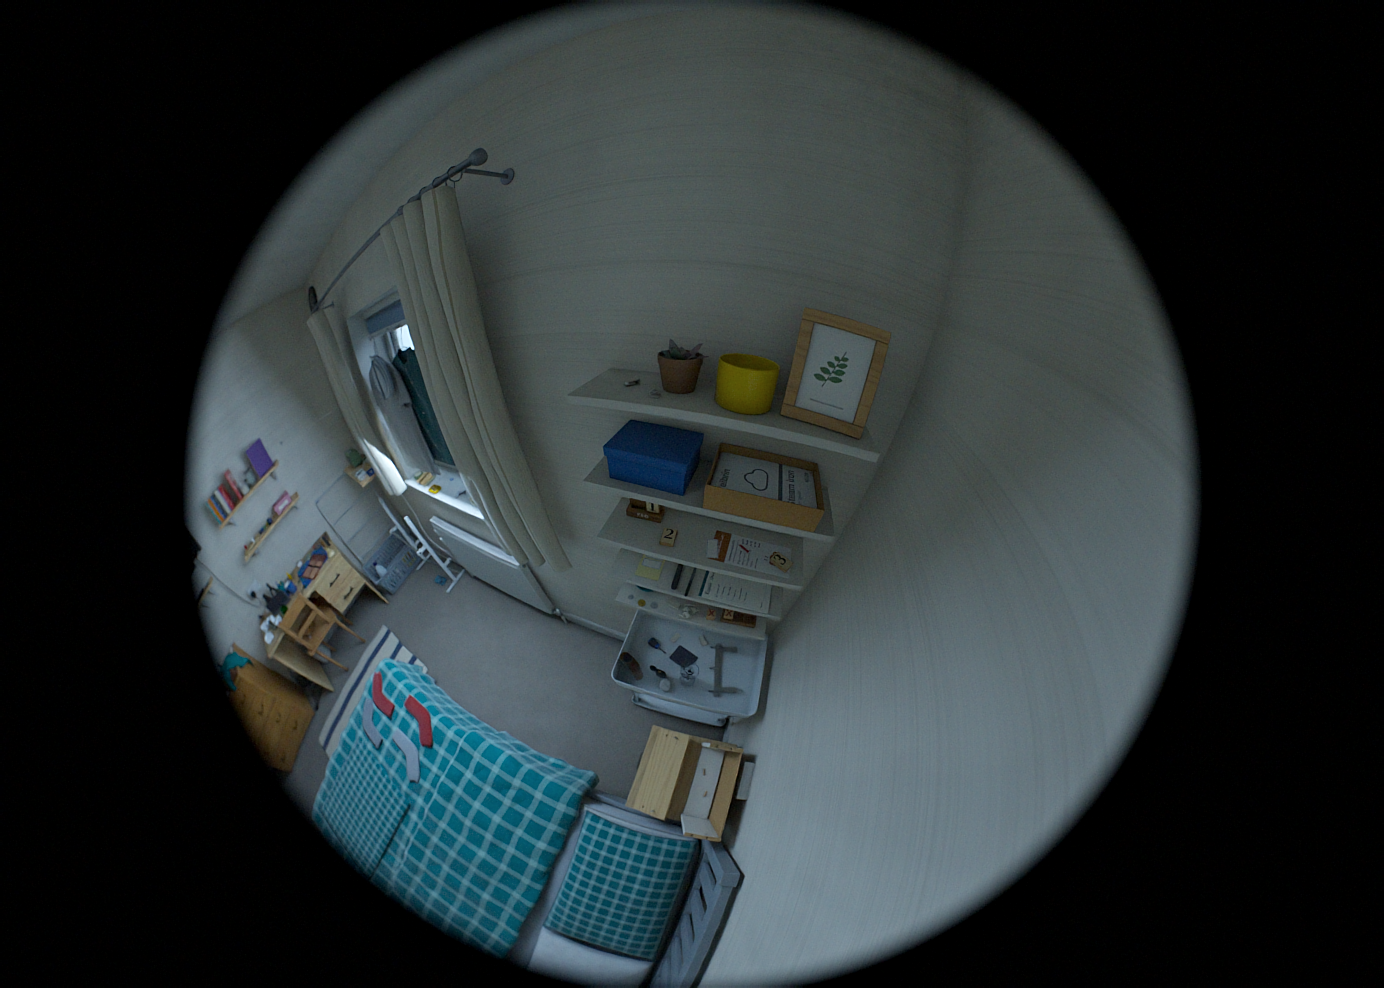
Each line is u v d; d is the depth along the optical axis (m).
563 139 0.249
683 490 0.575
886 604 0.417
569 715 1.330
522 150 0.257
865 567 0.538
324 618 0.840
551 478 0.882
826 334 0.370
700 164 0.283
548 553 0.940
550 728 1.241
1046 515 0.141
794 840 0.280
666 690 0.967
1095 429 0.082
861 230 0.298
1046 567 0.130
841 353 0.374
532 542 0.963
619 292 0.474
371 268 0.436
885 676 0.339
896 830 0.131
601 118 0.219
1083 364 0.085
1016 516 0.184
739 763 0.694
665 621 1.215
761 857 0.319
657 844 0.520
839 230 0.311
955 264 0.261
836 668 0.512
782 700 0.748
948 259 0.267
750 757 0.785
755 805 0.529
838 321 0.349
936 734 0.183
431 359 0.476
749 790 0.631
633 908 0.264
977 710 0.148
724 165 0.278
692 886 0.393
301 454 0.864
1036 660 0.107
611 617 1.554
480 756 0.678
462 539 1.381
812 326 0.367
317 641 0.729
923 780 0.155
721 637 1.172
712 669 1.053
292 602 0.626
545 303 0.511
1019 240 0.112
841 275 0.363
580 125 0.228
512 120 0.192
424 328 0.419
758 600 0.803
